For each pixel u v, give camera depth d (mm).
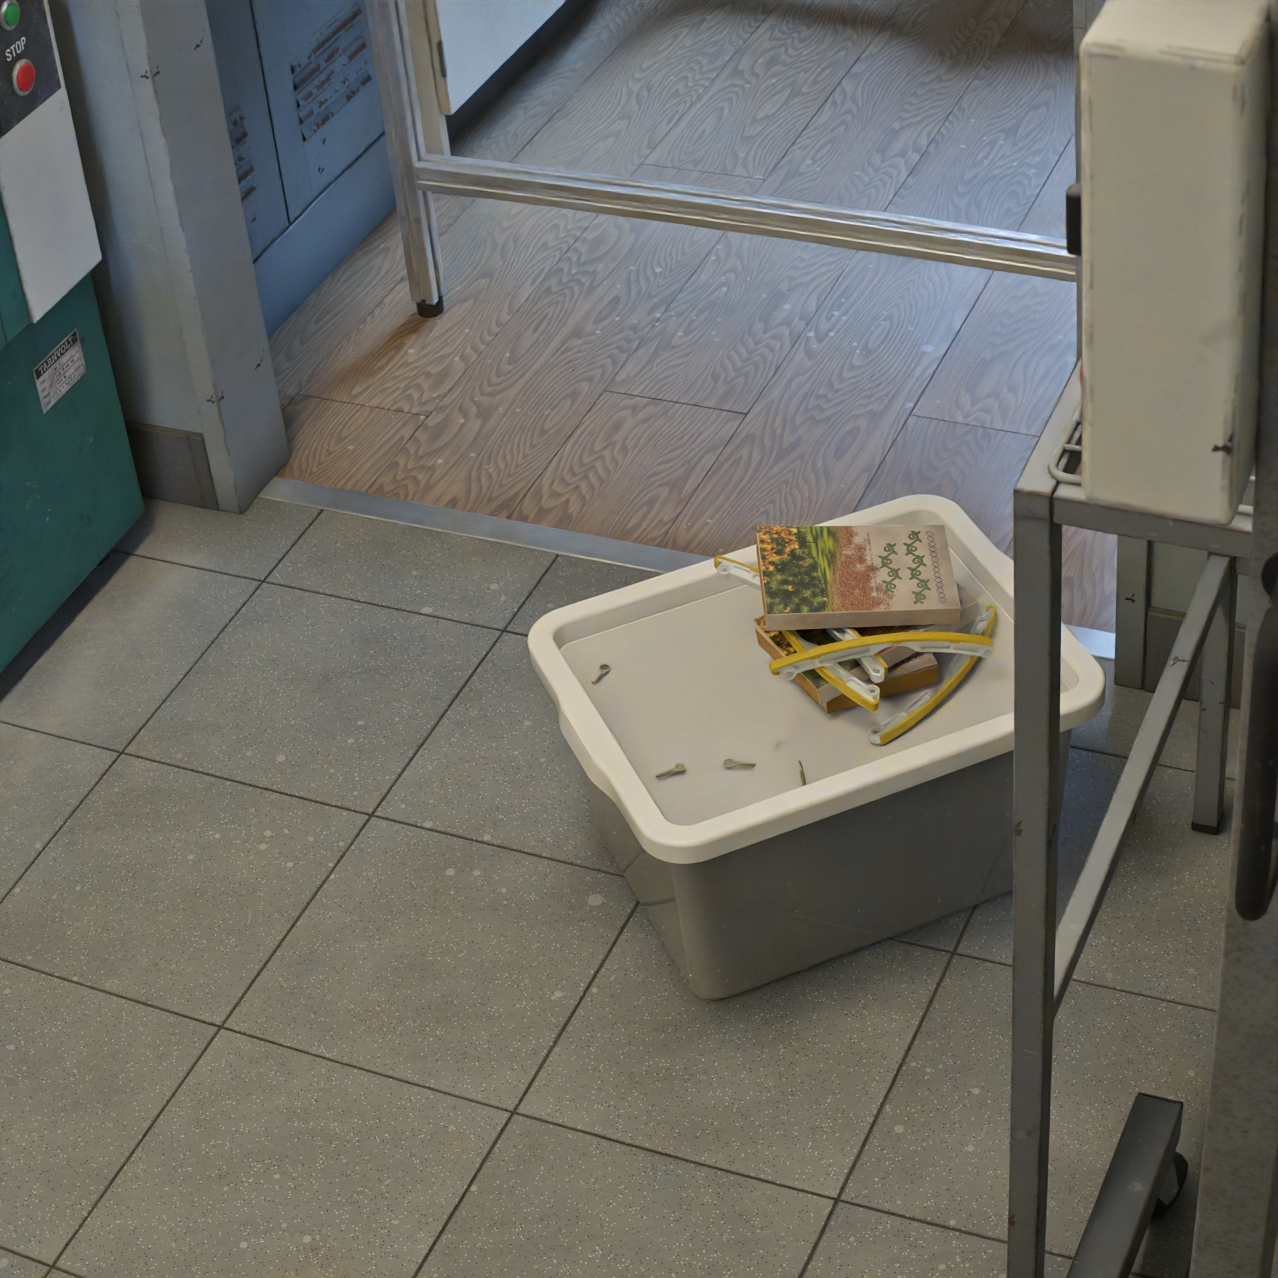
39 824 2586
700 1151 2173
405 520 2935
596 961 2364
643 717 2307
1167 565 2490
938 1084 2205
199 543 2944
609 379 3127
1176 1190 2042
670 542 2857
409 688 2701
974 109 3595
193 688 2735
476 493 2967
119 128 2716
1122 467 1101
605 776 2216
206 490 2976
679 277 3301
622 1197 2142
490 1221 2134
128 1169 2212
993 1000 2275
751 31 3857
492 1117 2226
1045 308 3164
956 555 2440
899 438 2972
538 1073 2264
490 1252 2107
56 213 2636
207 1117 2253
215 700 2716
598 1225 2120
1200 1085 2169
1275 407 1100
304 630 2796
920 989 2295
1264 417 1106
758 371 3110
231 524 2967
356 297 3342
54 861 2540
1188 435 1077
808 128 3591
